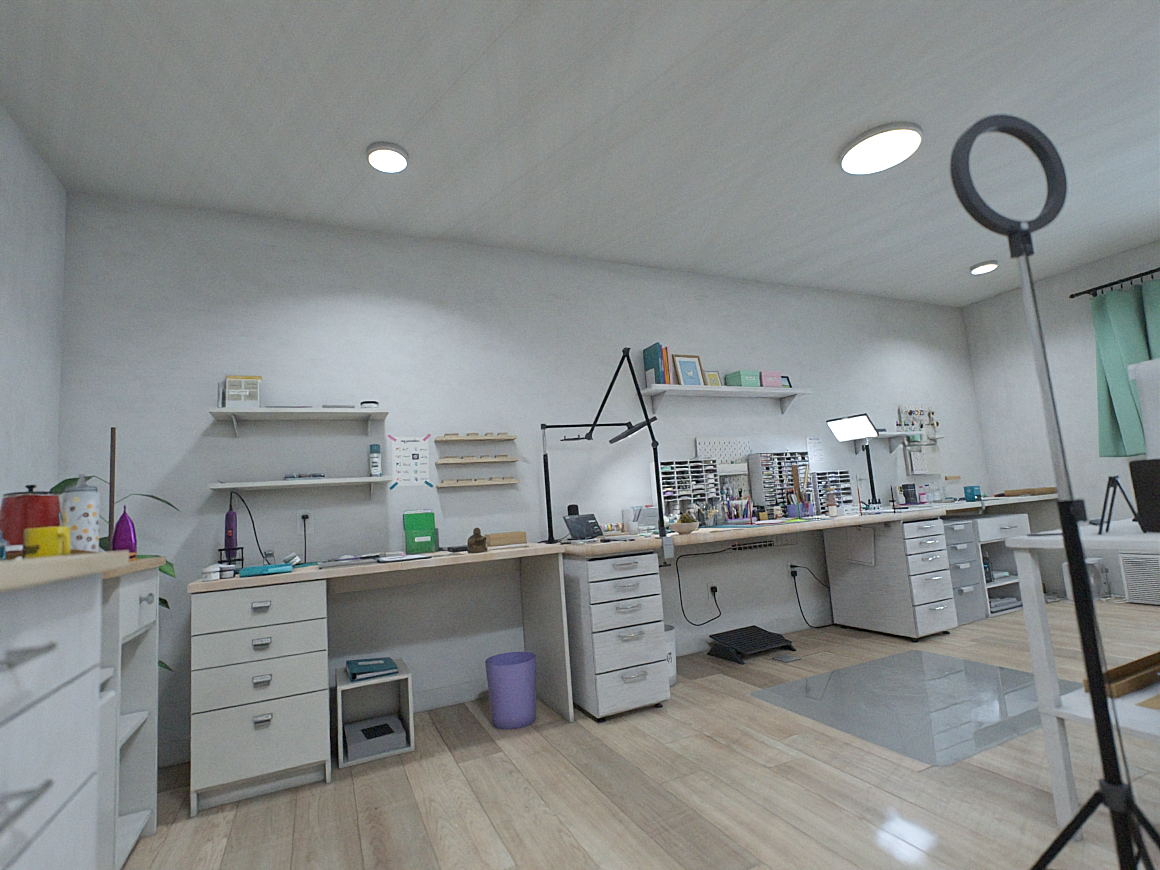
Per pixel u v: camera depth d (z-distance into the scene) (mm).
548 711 2606
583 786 1878
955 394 4836
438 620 2832
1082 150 2716
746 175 2712
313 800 1922
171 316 2533
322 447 2718
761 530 2849
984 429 4896
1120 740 988
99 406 2382
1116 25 1965
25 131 2073
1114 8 1892
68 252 2409
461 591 2898
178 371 2516
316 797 1942
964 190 1143
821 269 3934
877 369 4462
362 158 2371
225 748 1918
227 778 1910
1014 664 2767
